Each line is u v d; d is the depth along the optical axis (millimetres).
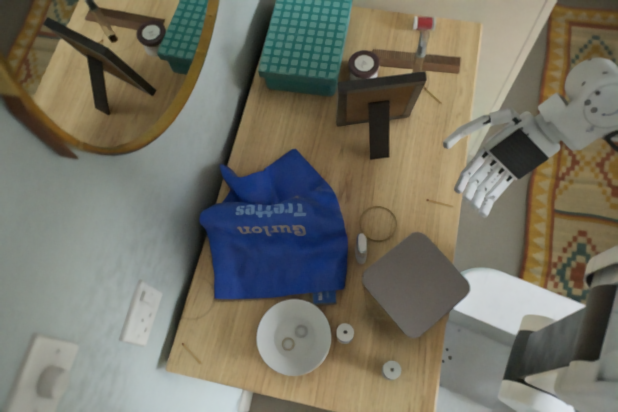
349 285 875
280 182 945
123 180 633
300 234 854
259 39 1096
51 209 504
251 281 882
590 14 2185
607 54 2112
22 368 498
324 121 994
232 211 855
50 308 532
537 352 993
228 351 846
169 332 883
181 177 811
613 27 2159
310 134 985
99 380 666
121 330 701
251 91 1029
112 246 636
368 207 924
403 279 664
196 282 892
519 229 1869
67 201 527
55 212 511
